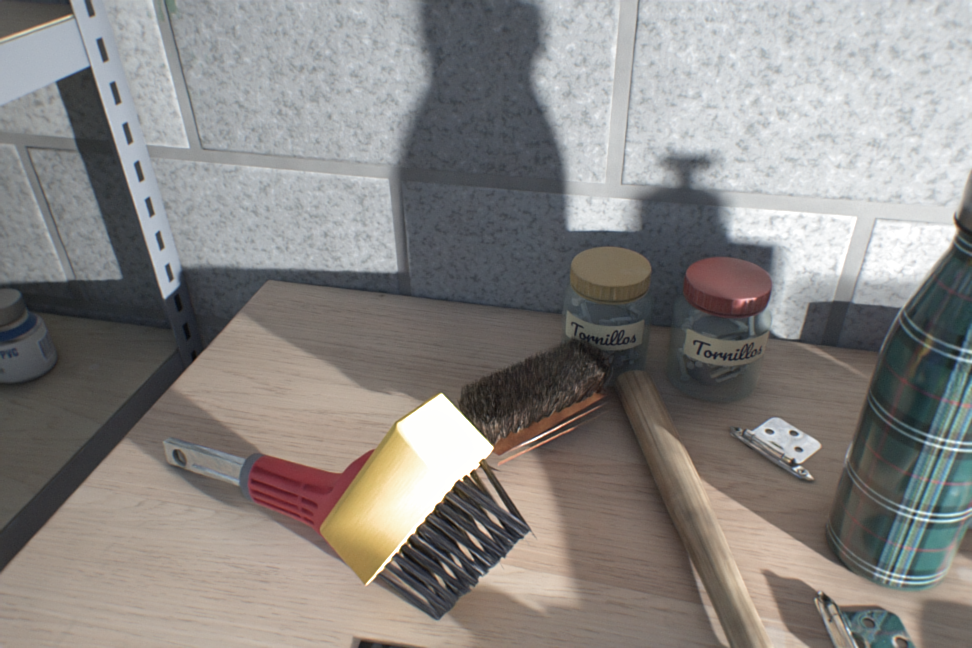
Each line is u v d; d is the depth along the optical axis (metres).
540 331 0.717
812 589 0.484
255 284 0.824
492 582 0.491
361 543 0.454
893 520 0.455
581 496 0.548
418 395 0.644
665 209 0.662
